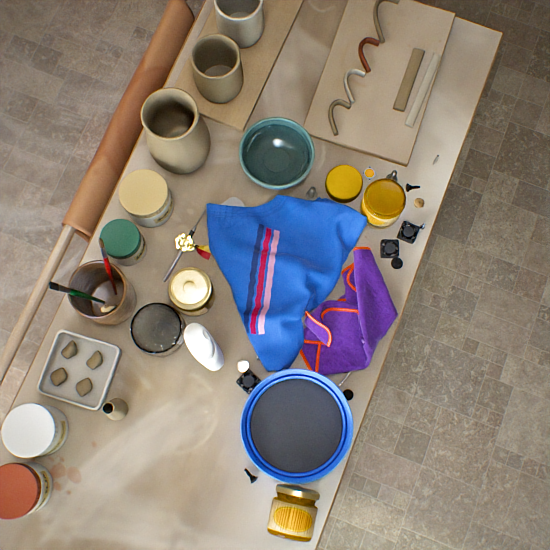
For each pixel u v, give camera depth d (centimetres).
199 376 113.3
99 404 110.0
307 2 128.9
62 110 215.2
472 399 196.8
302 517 102.1
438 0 225.3
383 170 121.6
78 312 104.3
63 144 212.7
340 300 115.2
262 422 111.4
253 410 111.9
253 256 115.1
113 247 110.8
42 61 218.8
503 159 213.2
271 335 112.8
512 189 211.0
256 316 113.0
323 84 123.9
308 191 119.4
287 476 109.0
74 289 107.4
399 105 122.1
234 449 110.8
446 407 196.3
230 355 114.1
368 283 115.3
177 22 132.3
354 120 122.4
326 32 127.5
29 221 207.1
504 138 214.7
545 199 210.5
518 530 189.1
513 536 188.8
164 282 116.7
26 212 207.7
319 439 110.8
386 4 127.6
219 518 108.4
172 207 118.2
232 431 111.4
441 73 125.9
